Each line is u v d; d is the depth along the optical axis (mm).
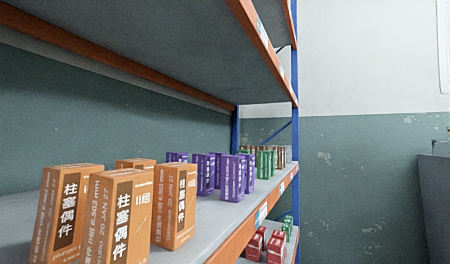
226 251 223
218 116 1169
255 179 549
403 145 1046
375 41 1148
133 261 145
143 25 408
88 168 180
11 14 367
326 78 1249
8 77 381
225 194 344
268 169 545
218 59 572
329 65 1248
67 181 166
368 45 1161
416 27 1073
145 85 672
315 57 1292
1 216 270
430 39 1043
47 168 175
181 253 183
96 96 521
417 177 1011
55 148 440
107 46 506
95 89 519
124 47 509
